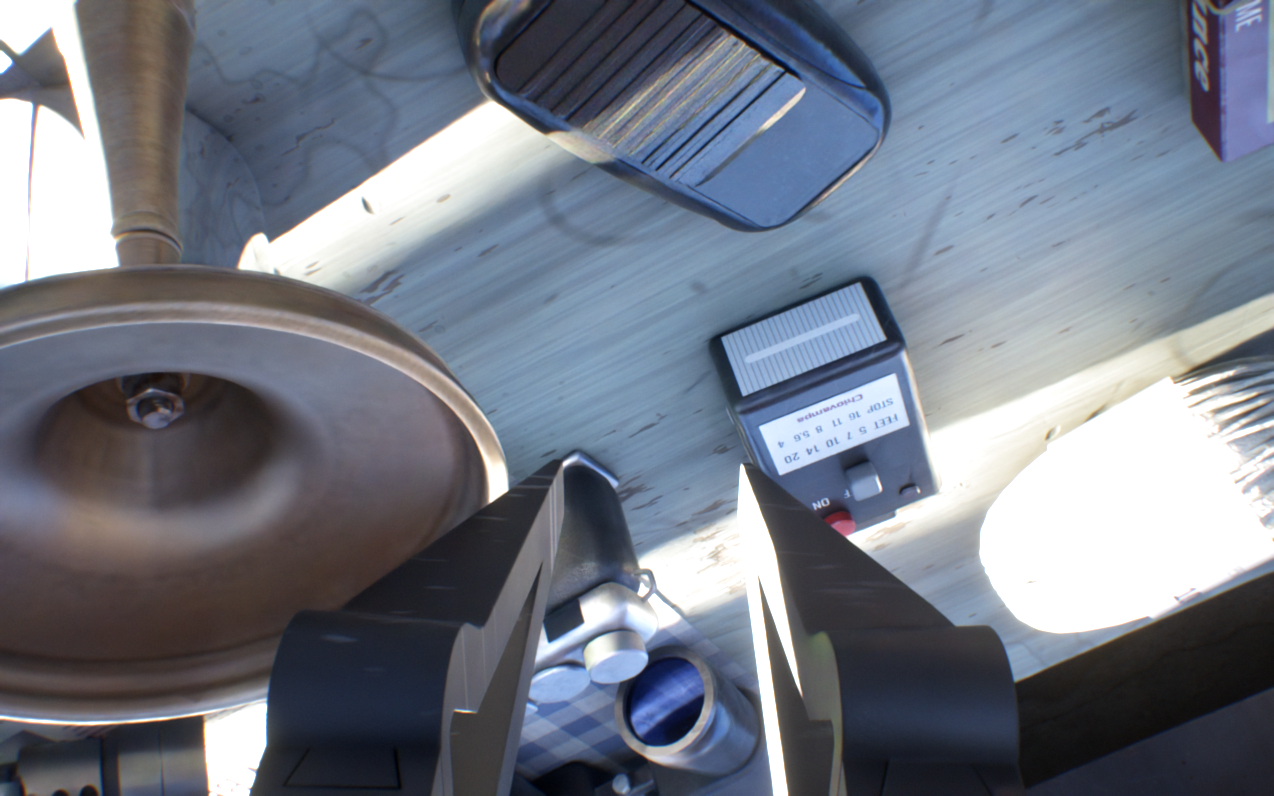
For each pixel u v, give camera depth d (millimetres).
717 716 680
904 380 524
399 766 163
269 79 405
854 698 165
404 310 487
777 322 527
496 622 191
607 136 410
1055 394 622
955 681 166
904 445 556
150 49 274
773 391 514
